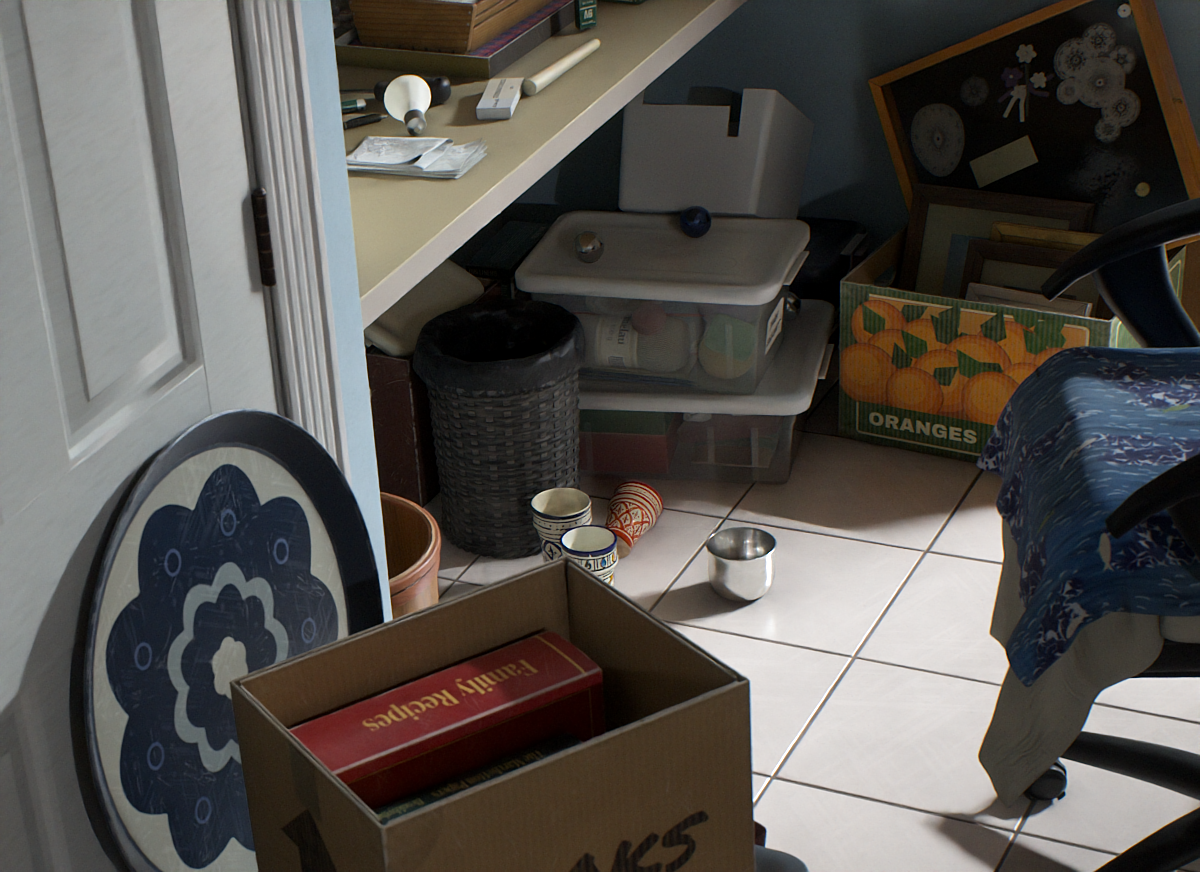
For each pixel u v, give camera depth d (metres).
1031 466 2.624
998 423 2.811
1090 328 3.542
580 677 2.164
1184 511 2.304
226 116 2.153
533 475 3.639
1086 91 3.735
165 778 2.187
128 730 2.138
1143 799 3.003
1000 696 2.546
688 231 3.771
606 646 2.215
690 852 2.075
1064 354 2.730
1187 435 2.547
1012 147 3.820
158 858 2.183
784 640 3.413
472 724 2.131
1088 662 2.465
